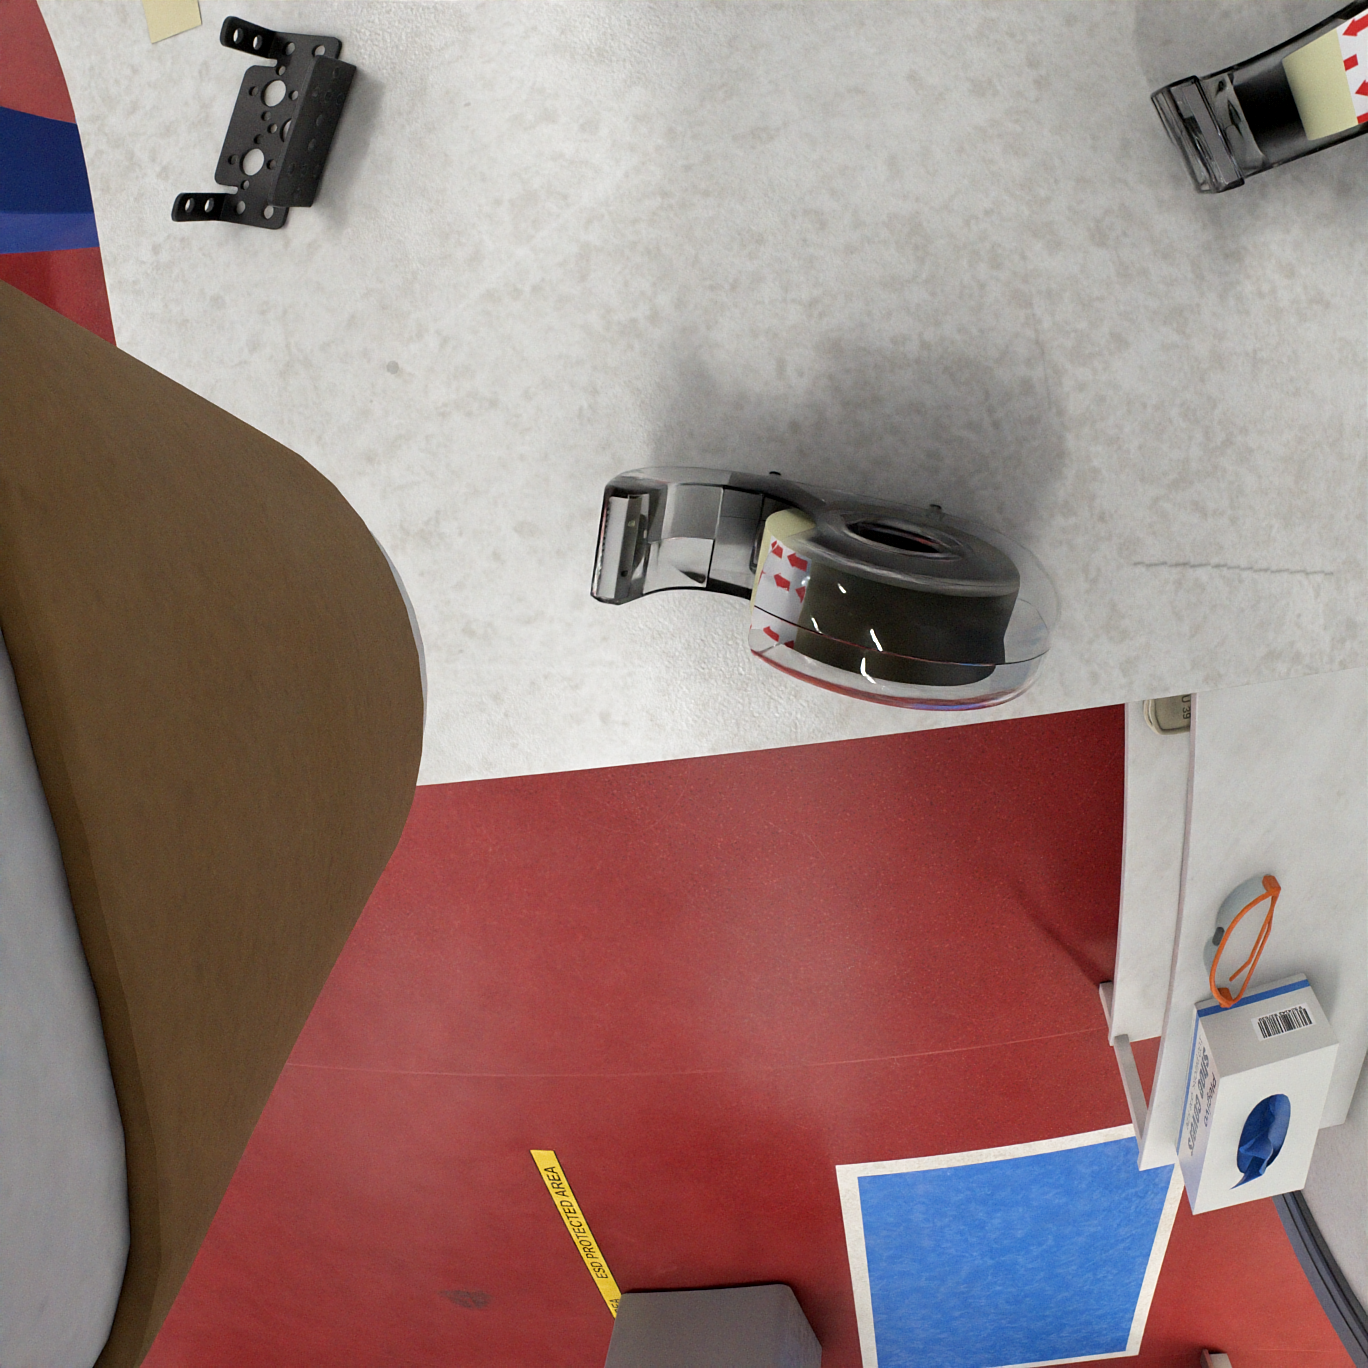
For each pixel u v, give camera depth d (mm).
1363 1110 940
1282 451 223
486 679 278
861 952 1386
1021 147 205
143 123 224
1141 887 1150
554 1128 1619
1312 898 856
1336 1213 1002
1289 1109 835
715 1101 1540
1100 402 227
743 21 202
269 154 224
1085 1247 1623
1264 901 864
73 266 1132
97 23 213
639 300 234
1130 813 1114
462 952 1481
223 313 246
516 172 224
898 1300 1740
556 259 232
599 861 1380
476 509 259
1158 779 1092
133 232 238
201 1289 2209
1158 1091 975
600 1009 1488
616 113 215
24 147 659
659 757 281
